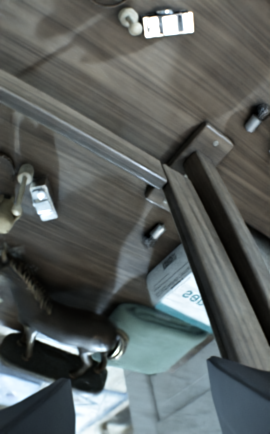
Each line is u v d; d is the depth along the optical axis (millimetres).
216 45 398
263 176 529
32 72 399
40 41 377
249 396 55
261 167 518
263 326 262
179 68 414
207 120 462
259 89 438
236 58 409
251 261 309
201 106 449
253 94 442
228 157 502
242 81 430
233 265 321
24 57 387
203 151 474
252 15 375
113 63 403
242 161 509
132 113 447
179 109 449
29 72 399
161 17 341
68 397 84
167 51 399
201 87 432
